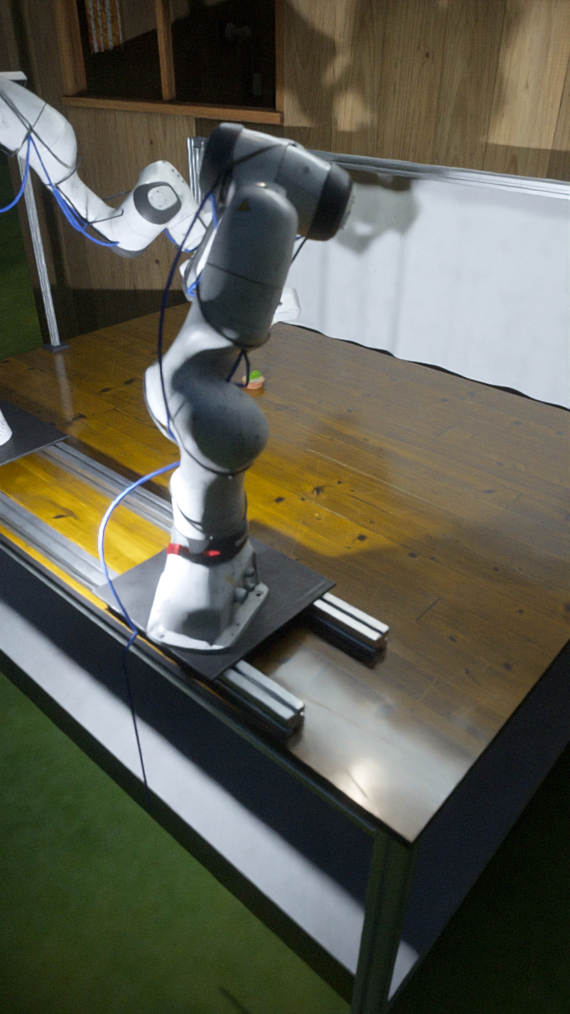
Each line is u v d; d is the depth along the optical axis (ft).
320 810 5.126
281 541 4.502
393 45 6.291
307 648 3.715
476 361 6.568
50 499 4.889
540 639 3.781
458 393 6.403
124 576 3.961
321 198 3.037
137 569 4.014
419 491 5.011
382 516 4.745
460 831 4.993
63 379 6.602
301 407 6.133
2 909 5.271
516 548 4.458
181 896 5.373
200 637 3.506
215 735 5.675
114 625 3.933
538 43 5.536
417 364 6.965
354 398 6.294
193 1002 4.768
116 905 5.309
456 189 6.034
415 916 4.500
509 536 4.565
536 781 5.335
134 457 5.385
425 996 4.808
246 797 5.210
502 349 6.372
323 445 5.565
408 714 3.355
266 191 2.866
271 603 3.782
